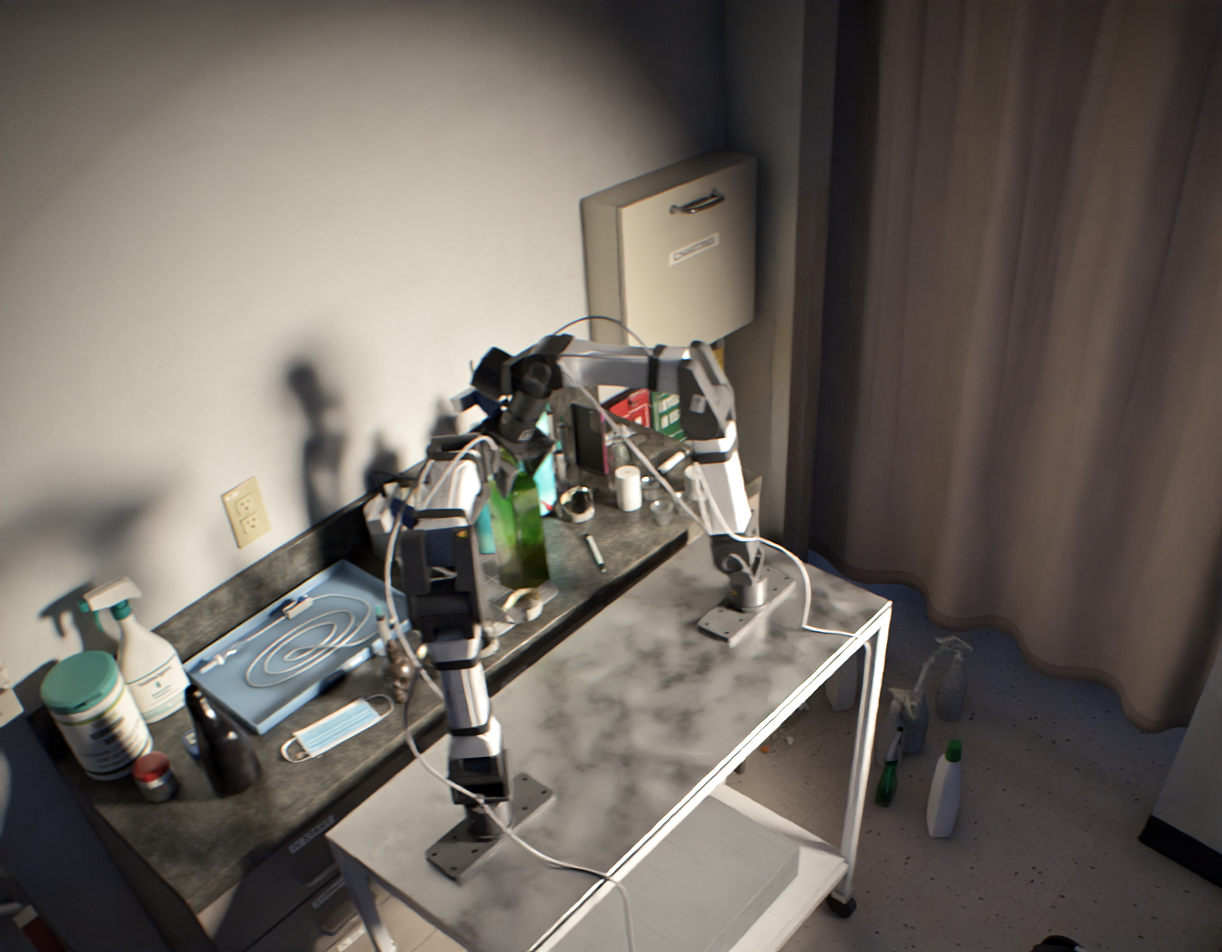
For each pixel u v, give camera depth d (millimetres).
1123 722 3049
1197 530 3645
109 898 1984
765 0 1940
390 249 1759
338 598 1972
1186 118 4200
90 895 1941
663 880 2302
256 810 1659
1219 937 2596
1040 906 2656
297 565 1953
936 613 3041
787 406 2642
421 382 1980
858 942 2592
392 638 1895
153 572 1728
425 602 1313
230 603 1872
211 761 1609
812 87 2061
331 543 1992
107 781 1697
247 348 1648
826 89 2097
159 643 1711
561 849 1585
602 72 1878
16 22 1072
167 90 1293
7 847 1736
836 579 1968
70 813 1819
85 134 1239
